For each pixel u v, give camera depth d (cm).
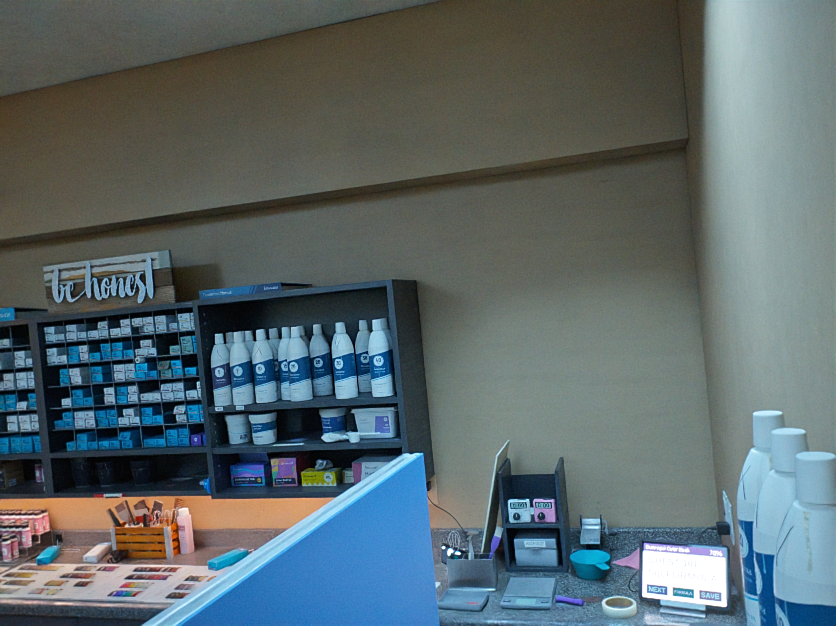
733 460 196.1
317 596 105.7
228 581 88.7
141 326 292.8
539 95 245.1
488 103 250.1
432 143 256.3
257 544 298.4
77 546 323.6
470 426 273.6
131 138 291.5
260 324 296.0
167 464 311.1
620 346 257.0
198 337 270.7
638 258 254.2
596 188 257.3
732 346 177.9
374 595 124.5
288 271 292.6
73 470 305.4
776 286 119.8
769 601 69.4
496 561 256.8
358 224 283.3
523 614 212.2
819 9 82.6
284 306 292.6
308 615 102.8
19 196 308.4
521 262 265.8
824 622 57.2
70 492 297.9
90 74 293.4
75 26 246.7
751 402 156.7
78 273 293.5
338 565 112.8
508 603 217.0
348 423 286.6
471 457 273.9
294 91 270.6
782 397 123.2
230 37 269.0
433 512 279.0
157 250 309.7
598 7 238.6
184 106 284.1
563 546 240.5
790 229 106.3
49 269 297.6
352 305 284.2
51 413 301.9
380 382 251.9
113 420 294.9
